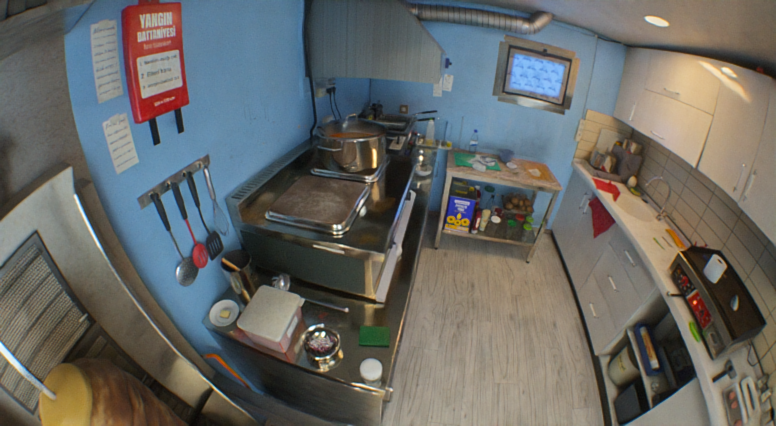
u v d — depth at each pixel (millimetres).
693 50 846
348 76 1226
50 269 191
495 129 2350
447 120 2415
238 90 835
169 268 637
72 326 219
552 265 2319
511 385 1363
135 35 359
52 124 229
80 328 237
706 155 839
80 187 273
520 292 2045
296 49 1129
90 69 292
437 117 2422
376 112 2200
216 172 814
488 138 2409
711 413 276
